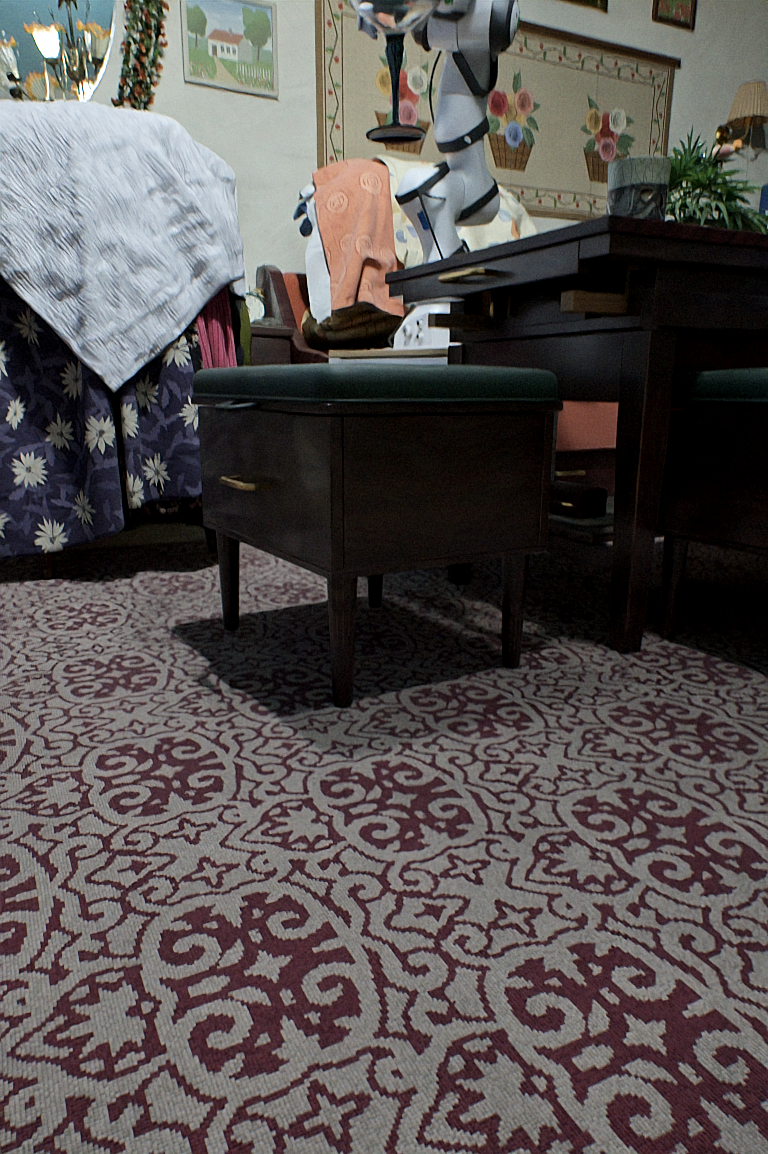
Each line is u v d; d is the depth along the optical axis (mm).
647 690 1065
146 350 1551
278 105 2612
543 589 1591
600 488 1364
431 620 1374
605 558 1226
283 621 1361
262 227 2667
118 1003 523
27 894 632
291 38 2590
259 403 1025
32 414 1575
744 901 631
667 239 1025
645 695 1048
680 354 1253
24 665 1141
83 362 1505
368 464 924
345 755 870
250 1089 460
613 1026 507
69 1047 489
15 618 1367
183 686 1065
